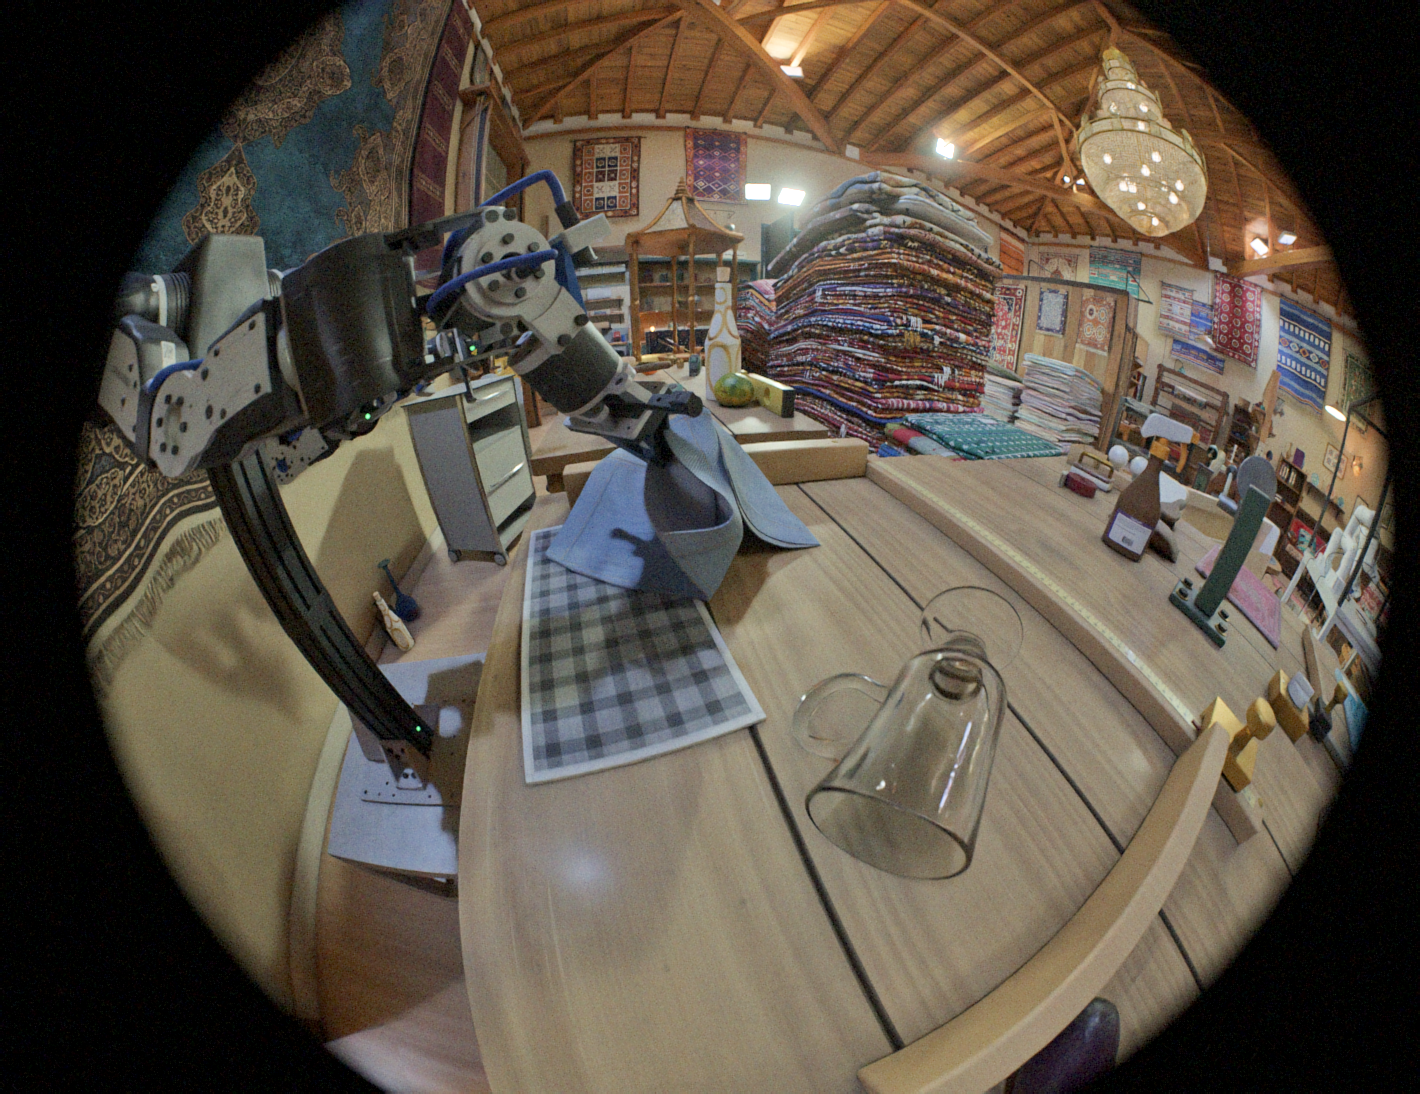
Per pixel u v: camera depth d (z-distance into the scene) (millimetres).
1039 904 75
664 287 4157
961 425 1027
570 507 408
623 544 344
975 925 79
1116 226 2645
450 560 1659
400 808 312
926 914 92
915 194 908
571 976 67
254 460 159
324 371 97
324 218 448
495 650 230
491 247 117
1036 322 3060
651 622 261
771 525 349
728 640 253
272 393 74
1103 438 2666
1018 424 2916
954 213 985
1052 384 2410
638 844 132
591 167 2950
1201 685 137
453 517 1499
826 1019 54
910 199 885
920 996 55
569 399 207
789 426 583
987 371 3274
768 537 336
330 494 874
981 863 107
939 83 1754
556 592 285
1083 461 679
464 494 1431
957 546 355
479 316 135
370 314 101
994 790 141
